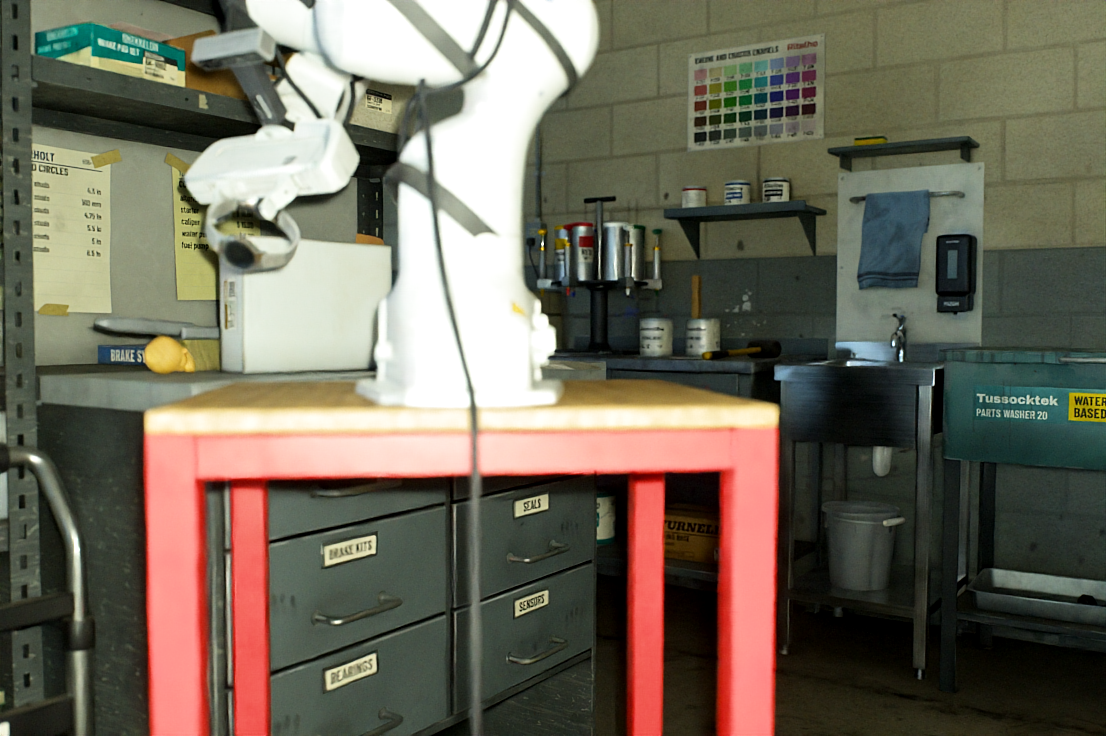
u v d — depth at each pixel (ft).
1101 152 9.973
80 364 5.396
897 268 10.812
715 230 12.314
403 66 2.922
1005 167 10.470
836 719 8.429
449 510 4.990
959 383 8.887
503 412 2.492
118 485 4.172
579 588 5.946
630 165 12.931
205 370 4.675
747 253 12.094
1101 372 8.262
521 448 2.508
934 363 10.599
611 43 13.031
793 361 10.674
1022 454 8.619
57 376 4.189
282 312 4.436
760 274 12.009
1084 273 10.096
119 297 5.654
